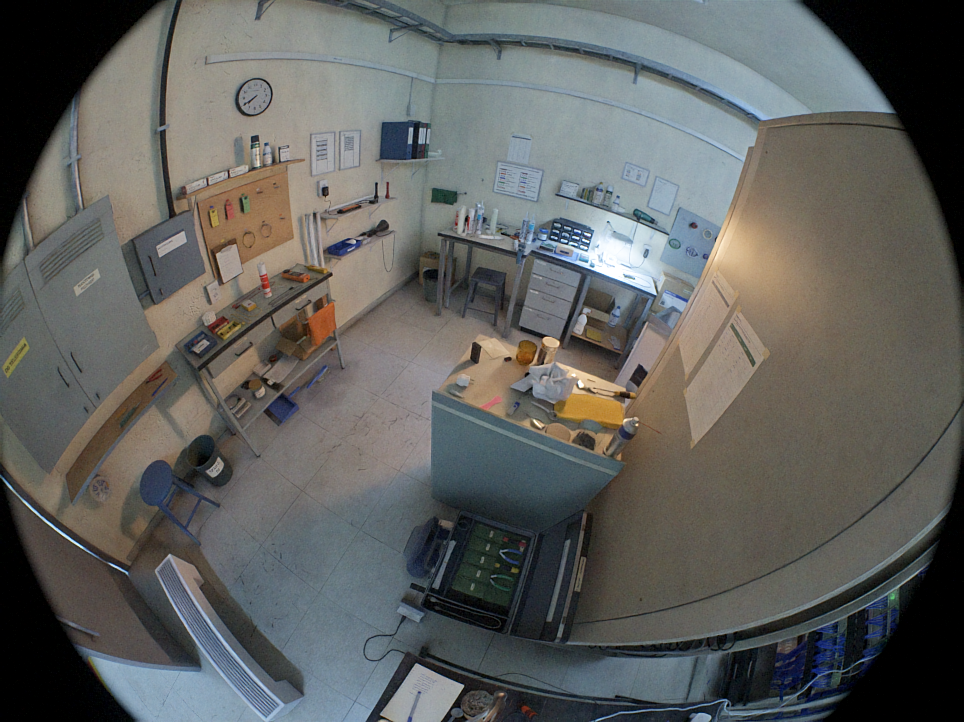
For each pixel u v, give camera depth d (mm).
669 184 2002
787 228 354
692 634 282
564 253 2426
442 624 1162
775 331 390
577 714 441
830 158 168
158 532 995
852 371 181
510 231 2718
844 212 175
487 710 387
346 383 2240
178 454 1239
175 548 989
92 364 529
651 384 1061
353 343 2587
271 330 1472
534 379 1167
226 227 1175
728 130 1402
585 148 2124
